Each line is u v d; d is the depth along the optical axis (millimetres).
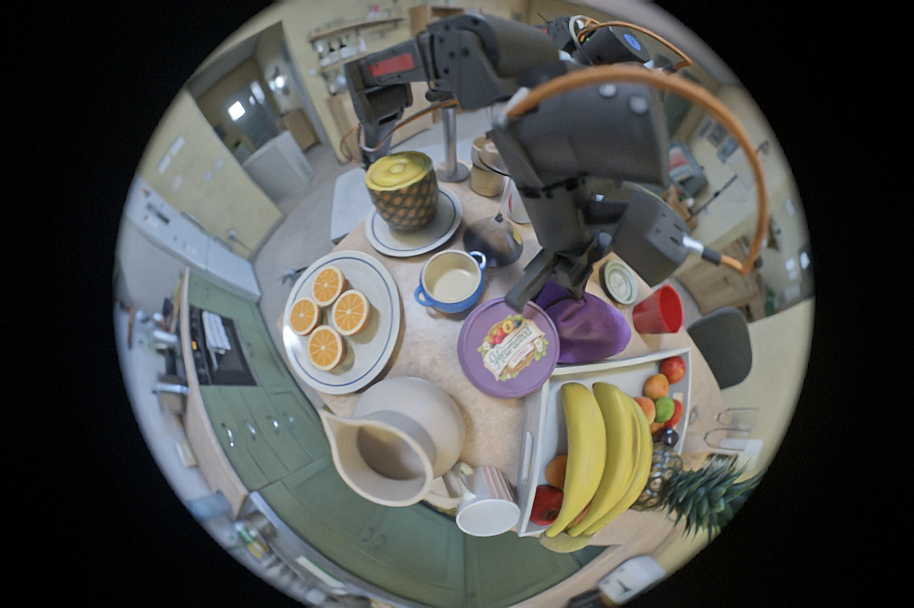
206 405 228
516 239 330
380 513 516
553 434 247
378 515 495
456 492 128
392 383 195
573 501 95
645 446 114
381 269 318
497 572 224
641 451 113
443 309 283
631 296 311
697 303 1255
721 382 282
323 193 1632
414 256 351
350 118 1143
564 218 120
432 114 1936
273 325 1177
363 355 287
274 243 1445
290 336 282
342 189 528
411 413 160
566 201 110
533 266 156
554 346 193
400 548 339
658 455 121
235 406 393
